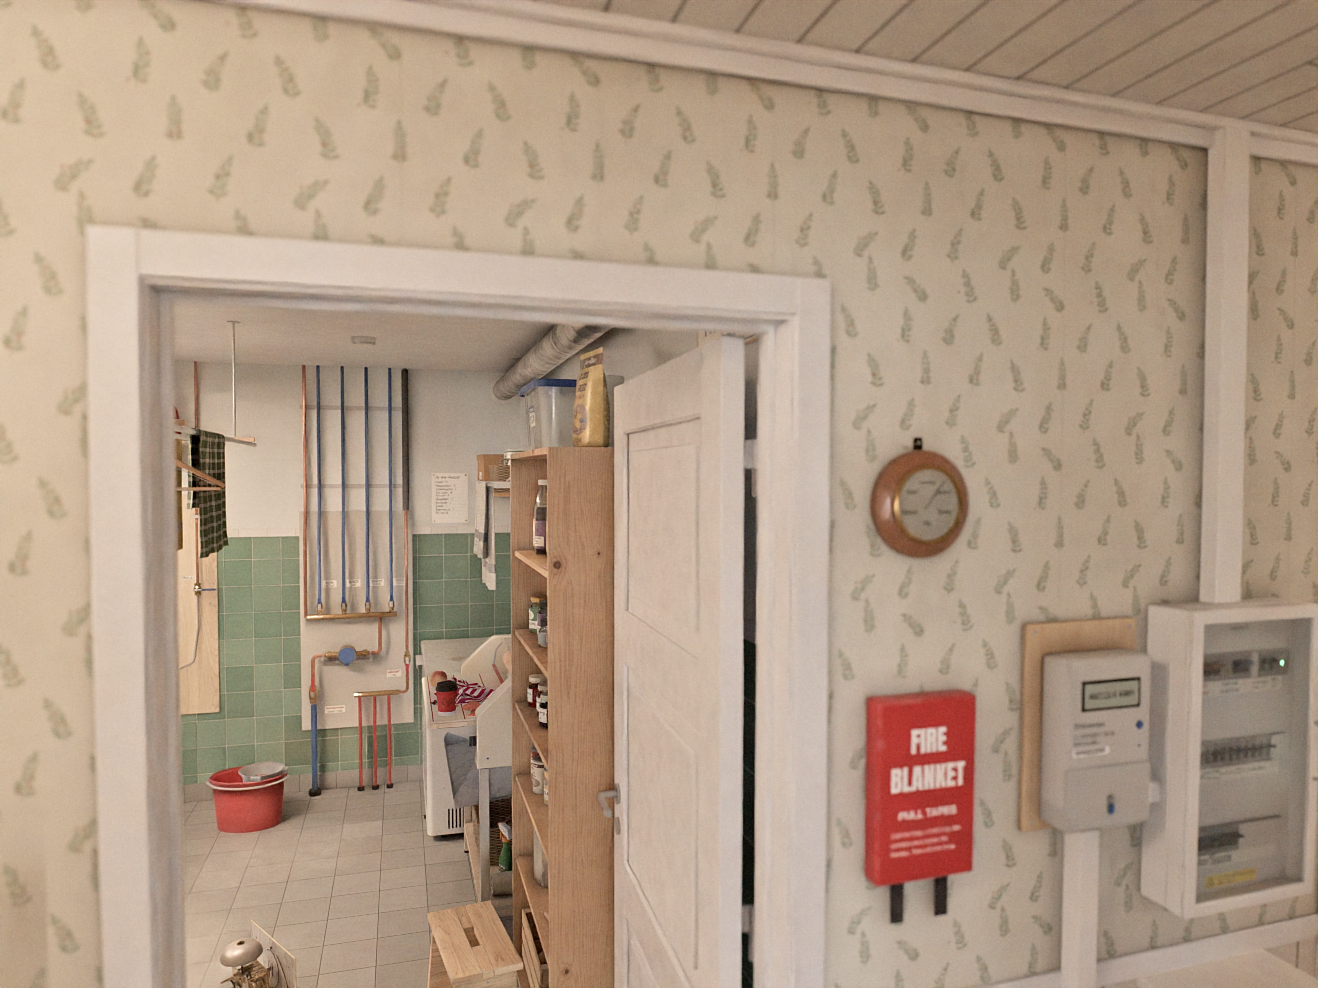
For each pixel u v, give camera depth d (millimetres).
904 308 1320
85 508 1008
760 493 1374
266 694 4788
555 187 1158
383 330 3644
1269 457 1550
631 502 2044
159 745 1056
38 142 982
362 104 1083
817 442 1270
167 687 1086
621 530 2136
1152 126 1429
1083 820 1353
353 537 4882
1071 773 1344
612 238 1183
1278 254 1542
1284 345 1553
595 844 2292
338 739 4907
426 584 5023
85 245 999
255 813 4292
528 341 3944
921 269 1326
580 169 1167
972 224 1351
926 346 1333
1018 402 1386
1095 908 1416
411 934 3342
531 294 1141
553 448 2225
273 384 4749
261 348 4156
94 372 996
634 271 1181
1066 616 1428
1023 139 1374
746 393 1787
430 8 1088
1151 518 1474
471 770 3283
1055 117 1371
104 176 1003
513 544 2983
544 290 1146
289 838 4224
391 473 4911
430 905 3570
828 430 1275
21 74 975
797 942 1287
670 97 1201
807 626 1275
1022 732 1401
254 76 1046
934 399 1340
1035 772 1405
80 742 1014
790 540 1276
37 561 995
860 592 1313
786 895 1293
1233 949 1557
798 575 1268
